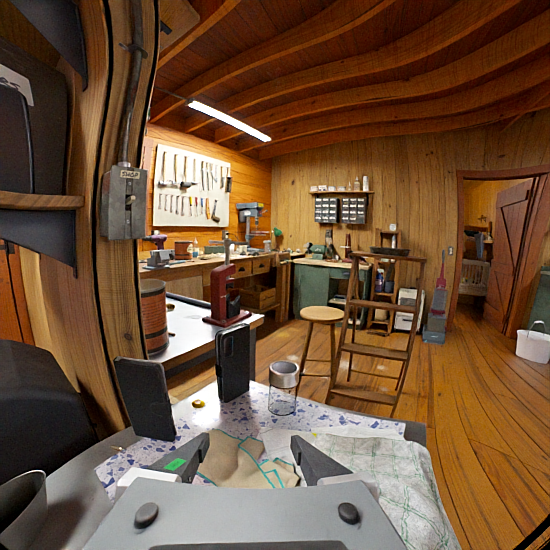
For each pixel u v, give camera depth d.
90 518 0.235
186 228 2.600
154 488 0.061
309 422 0.462
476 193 4.270
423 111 1.910
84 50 0.337
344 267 2.968
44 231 0.342
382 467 0.297
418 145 2.670
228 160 3.015
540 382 1.519
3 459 0.304
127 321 0.425
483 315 3.065
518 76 1.531
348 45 1.293
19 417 0.310
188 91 1.677
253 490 0.066
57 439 0.353
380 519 0.051
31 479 0.240
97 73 0.324
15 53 0.340
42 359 0.453
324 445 0.360
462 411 1.258
